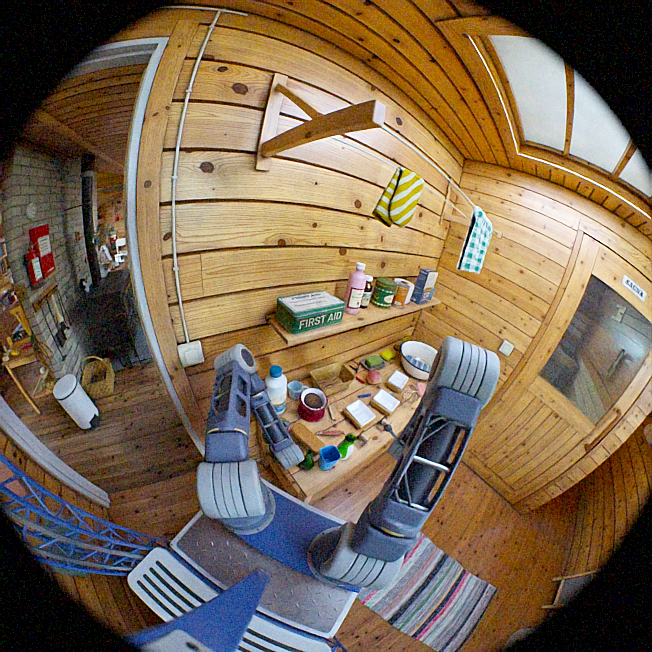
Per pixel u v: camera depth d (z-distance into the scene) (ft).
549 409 2.643
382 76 1.257
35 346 2.083
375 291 3.048
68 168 2.001
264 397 1.954
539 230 2.302
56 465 1.125
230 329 2.227
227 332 2.251
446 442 0.777
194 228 1.462
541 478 2.552
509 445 3.446
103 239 4.840
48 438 2.106
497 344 3.601
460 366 0.810
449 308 4.421
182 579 0.568
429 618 1.146
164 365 1.877
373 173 2.148
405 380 3.645
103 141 1.797
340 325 2.472
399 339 5.092
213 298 1.924
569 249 1.894
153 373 5.548
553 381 6.252
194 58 0.473
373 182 2.231
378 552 0.639
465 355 0.820
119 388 4.621
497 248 3.153
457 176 3.132
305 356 3.251
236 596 0.277
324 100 1.286
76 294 4.094
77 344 3.973
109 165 3.766
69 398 2.583
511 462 3.355
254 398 1.906
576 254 1.789
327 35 0.646
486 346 3.825
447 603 1.359
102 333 4.643
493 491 3.639
